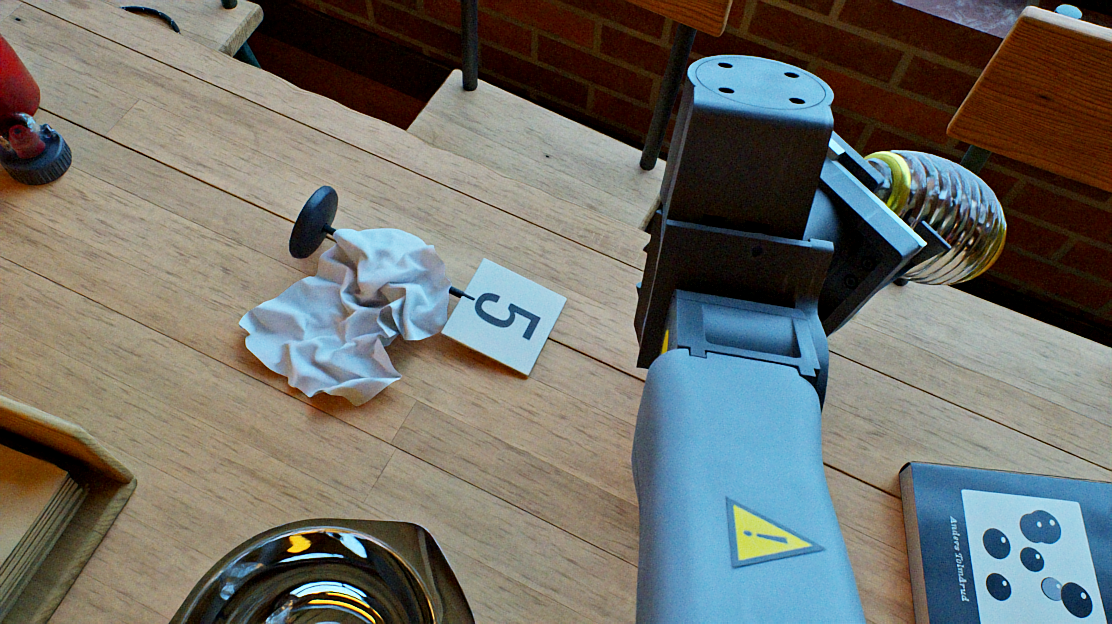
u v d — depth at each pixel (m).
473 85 1.158
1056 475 0.634
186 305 0.668
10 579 0.544
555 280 0.692
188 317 0.664
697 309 0.345
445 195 0.726
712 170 0.367
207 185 0.720
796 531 0.239
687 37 0.947
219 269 0.684
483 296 0.668
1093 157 0.821
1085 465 0.638
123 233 0.695
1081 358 1.014
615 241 0.711
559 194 1.092
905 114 1.266
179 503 0.598
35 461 0.553
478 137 1.128
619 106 1.513
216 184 0.721
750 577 0.220
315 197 0.650
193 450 0.616
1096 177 0.837
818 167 0.361
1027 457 0.639
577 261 0.701
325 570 0.562
